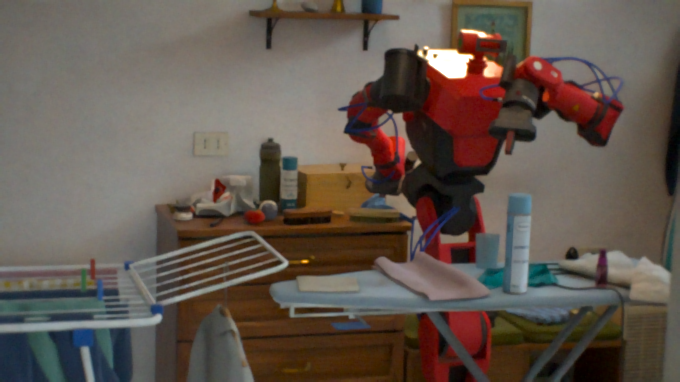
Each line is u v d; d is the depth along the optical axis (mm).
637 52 5036
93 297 3035
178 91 4583
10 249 4515
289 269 4336
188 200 4494
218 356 3112
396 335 4474
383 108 3840
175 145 4611
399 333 4476
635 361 4912
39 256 4545
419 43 4794
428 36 4799
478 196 4954
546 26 4918
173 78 4571
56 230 4547
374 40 4746
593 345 4732
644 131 5099
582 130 3735
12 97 4435
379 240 4402
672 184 5140
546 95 3686
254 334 4336
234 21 4597
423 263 3536
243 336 4327
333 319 4409
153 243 4646
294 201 4475
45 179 4509
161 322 4561
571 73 4976
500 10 4853
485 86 3788
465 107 3765
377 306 3259
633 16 5008
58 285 3157
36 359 2872
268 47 4641
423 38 4795
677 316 1982
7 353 2830
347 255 4382
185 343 4277
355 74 4747
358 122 3944
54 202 4530
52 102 4473
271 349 4361
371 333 4451
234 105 4645
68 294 3060
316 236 4350
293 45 4668
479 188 3936
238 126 4661
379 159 4162
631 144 5093
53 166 4509
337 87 4737
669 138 5076
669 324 2004
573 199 5064
